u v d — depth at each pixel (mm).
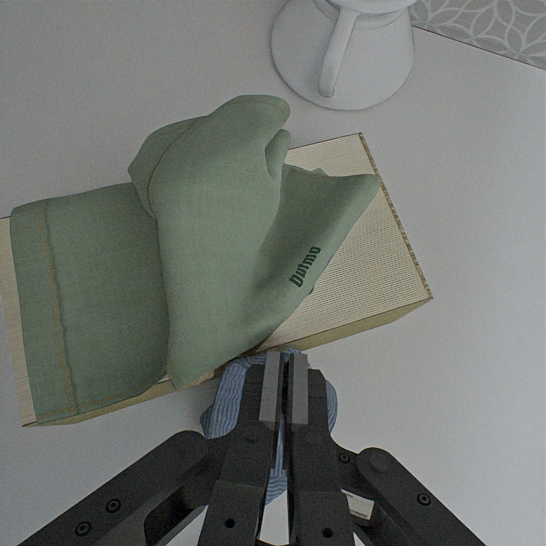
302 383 153
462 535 108
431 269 350
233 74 392
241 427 133
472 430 315
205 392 309
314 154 288
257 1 420
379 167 375
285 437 140
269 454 125
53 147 357
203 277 185
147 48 394
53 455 290
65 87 375
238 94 386
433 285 346
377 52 343
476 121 397
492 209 371
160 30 401
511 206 373
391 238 275
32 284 223
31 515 278
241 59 398
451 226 363
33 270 225
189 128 259
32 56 382
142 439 297
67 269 230
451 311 341
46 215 238
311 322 255
